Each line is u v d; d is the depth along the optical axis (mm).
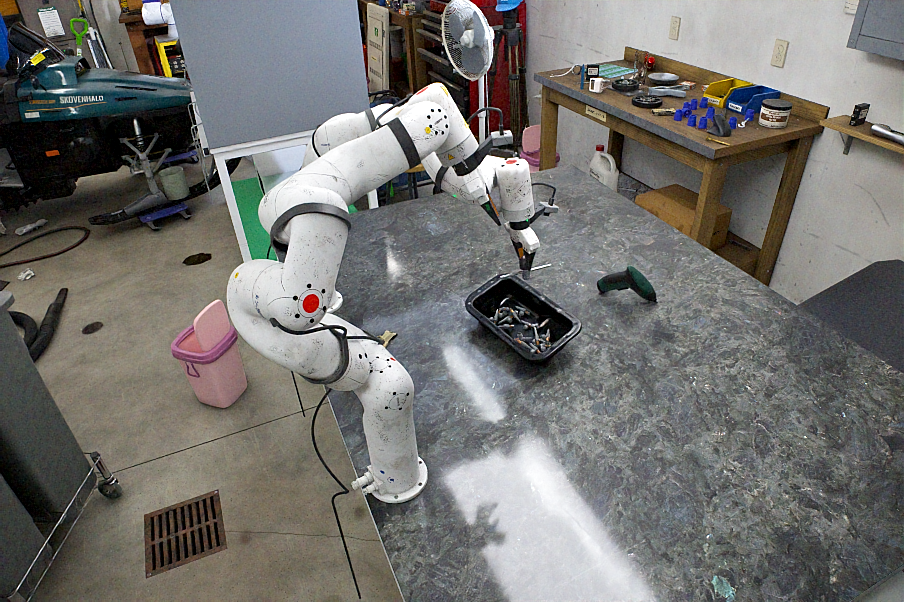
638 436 1260
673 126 2321
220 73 2351
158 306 3015
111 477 1962
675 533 1063
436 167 1289
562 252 1909
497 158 1332
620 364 1452
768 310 1606
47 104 3413
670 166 3207
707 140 2182
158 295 3102
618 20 3254
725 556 1019
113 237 3690
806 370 1401
